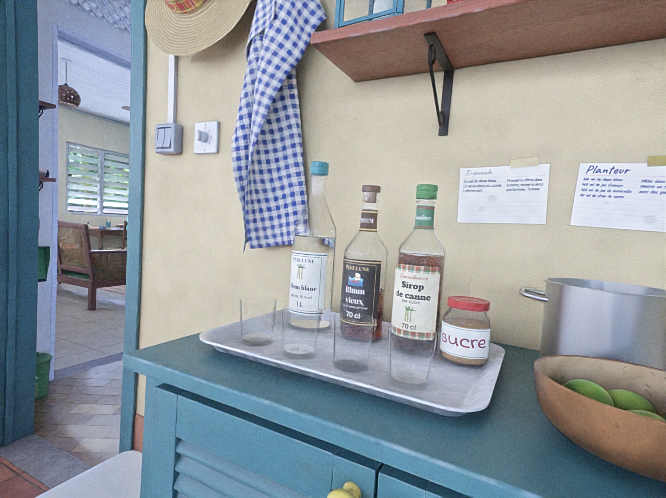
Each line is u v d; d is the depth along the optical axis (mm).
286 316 781
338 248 891
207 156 1076
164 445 525
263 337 654
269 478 443
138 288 1218
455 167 762
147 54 1177
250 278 1018
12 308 1719
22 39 1680
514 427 412
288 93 890
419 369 553
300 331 705
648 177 624
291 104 892
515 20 578
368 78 828
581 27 589
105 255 4218
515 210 713
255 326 695
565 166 676
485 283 743
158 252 1185
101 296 4813
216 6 943
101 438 1840
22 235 1734
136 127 1192
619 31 597
